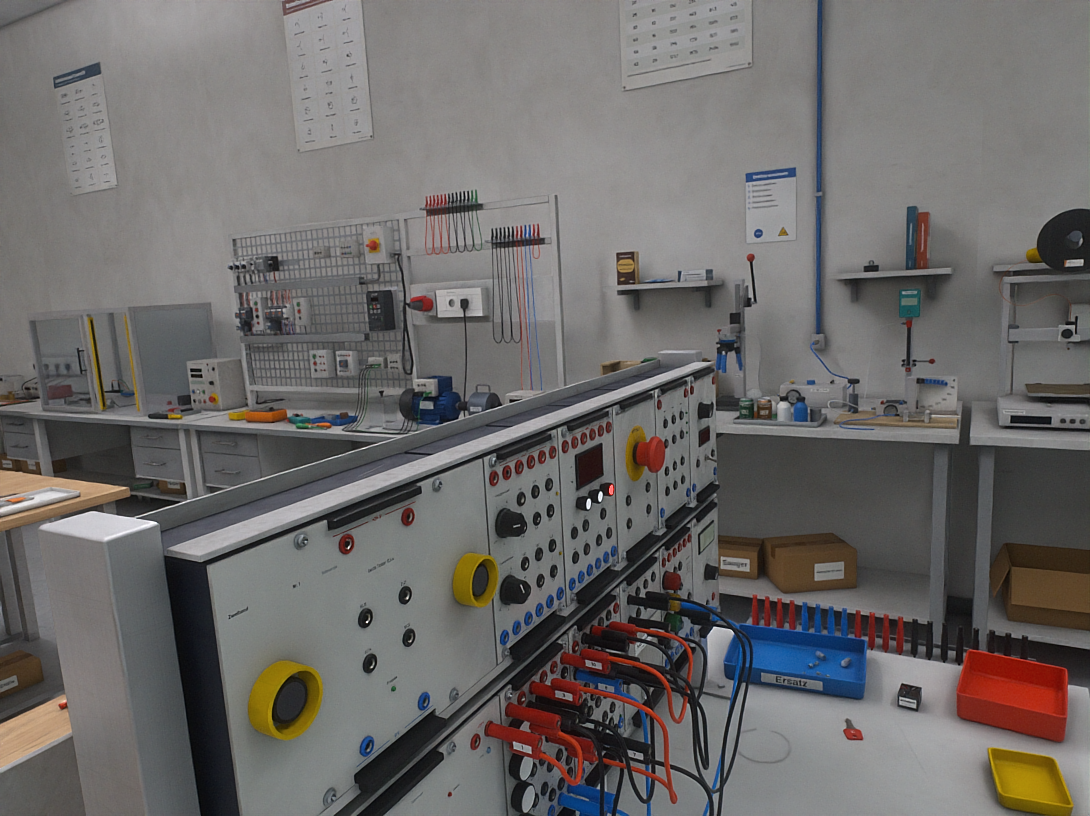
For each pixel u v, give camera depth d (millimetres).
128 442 5682
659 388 897
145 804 381
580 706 641
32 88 5734
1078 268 2438
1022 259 2854
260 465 4003
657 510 904
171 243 5248
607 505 779
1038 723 1019
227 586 382
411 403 3449
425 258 4209
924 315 3047
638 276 3505
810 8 3061
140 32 5038
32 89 5736
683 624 997
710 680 1207
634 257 3453
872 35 2971
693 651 1012
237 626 388
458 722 567
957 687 1085
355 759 467
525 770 629
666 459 925
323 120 4393
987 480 2425
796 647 1302
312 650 433
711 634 1373
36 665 2539
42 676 2556
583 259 3740
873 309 3135
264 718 389
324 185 4479
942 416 2548
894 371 3136
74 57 5424
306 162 4517
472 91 3885
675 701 1162
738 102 3258
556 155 3716
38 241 6040
